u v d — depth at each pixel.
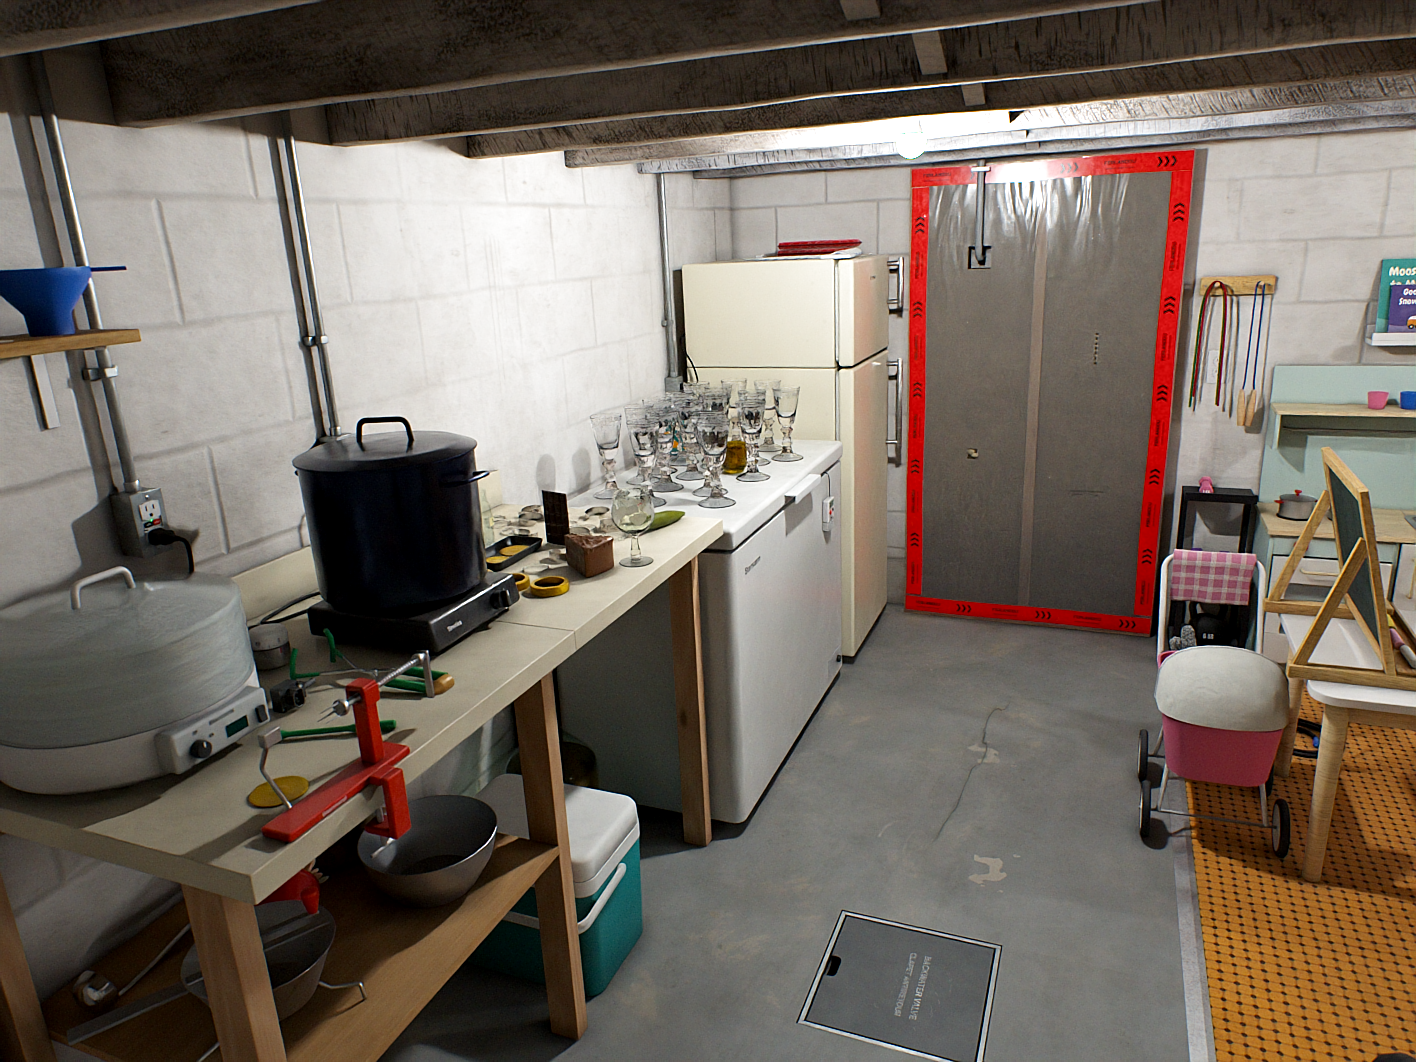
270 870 1.063
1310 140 3.081
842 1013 1.953
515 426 2.551
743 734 2.473
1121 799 2.623
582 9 1.159
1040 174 3.313
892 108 1.902
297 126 1.813
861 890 2.312
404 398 2.141
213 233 1.661
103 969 1.528
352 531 1.528
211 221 1.656
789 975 2.058
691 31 1.120
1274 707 2.210
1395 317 3.079
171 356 1.603
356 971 1.497
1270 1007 1.907
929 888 2.307
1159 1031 1.871
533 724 1.725
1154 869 2.335
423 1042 1.930
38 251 1.394
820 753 2.929
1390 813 2.496
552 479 2.741
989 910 2.223
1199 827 2.477
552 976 1.892
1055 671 3.387
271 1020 1.166
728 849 2.491
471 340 2.350
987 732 3.003
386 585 1.553
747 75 1.550
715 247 3.732
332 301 1.924
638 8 1.134
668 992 2.028
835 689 3.333
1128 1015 1.912
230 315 1.704
